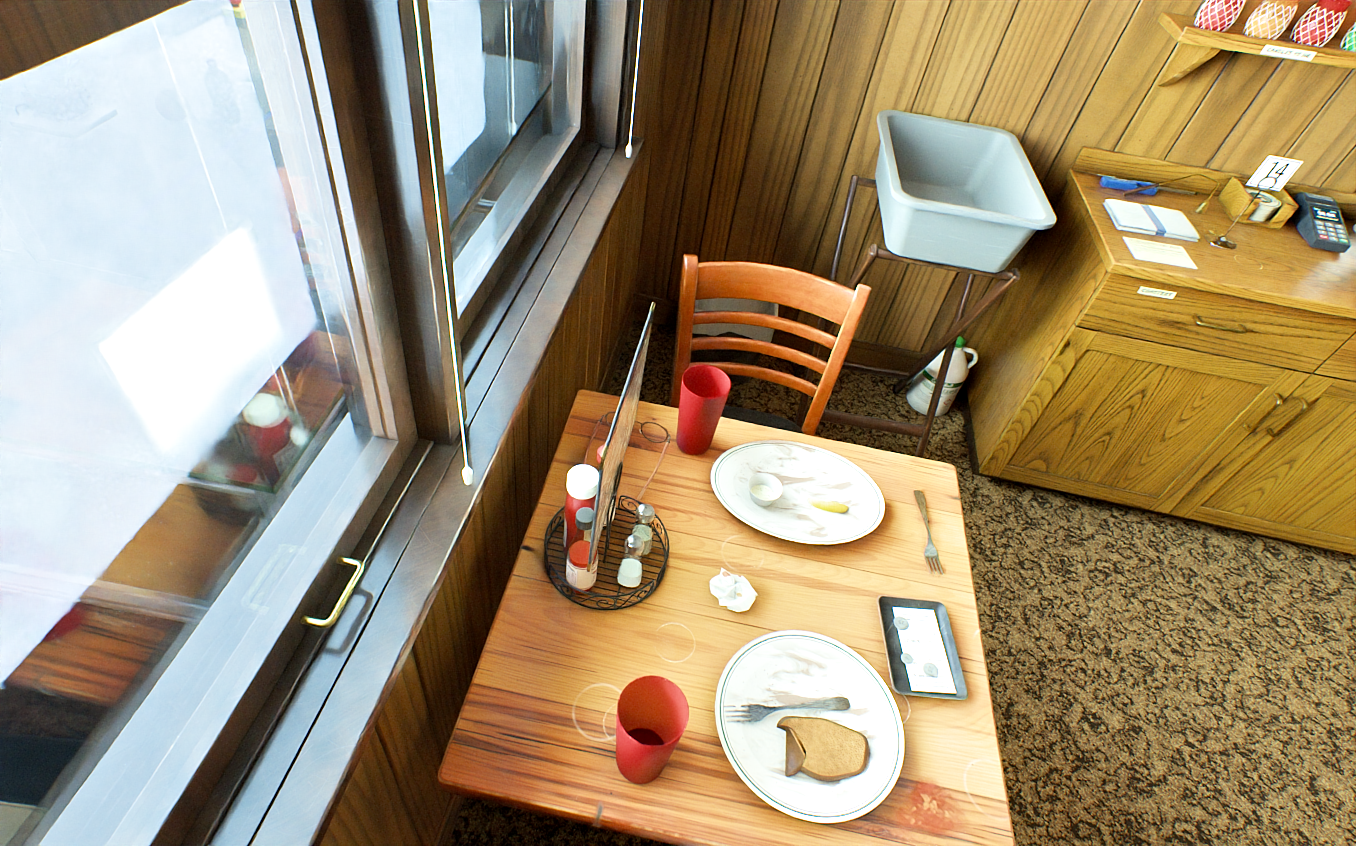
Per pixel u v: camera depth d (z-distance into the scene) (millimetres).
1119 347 1975
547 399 1621
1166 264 1822
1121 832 1732
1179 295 1843
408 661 1050
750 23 2067
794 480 1366
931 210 1733
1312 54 1745
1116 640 2096
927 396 2616
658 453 1384
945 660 1145
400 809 1168
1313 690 2062
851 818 948
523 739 993
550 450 1788
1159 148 2097
